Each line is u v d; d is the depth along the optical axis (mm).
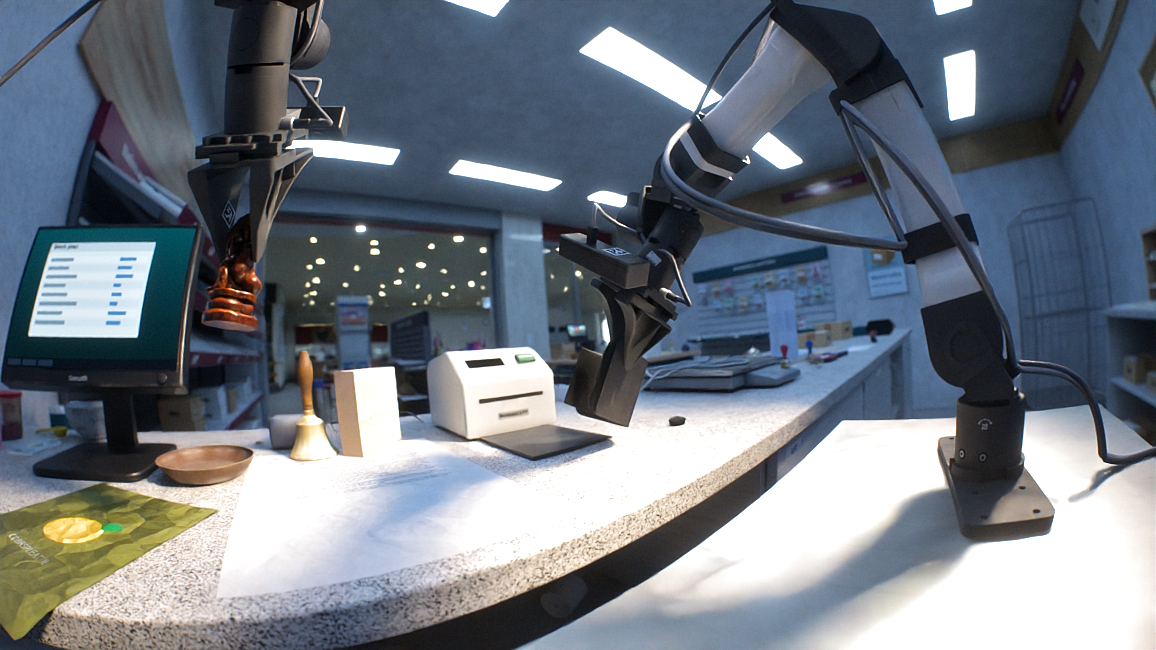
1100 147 1006
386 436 569
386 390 592
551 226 5700
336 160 2979
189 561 149
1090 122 1039
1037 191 2053
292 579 174
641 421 683
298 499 312
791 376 905
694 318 5435
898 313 3357
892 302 3410
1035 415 248
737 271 4849
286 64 221
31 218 262
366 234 4930
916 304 3201
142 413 923
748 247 4784
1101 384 1381
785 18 289
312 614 147
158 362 310
